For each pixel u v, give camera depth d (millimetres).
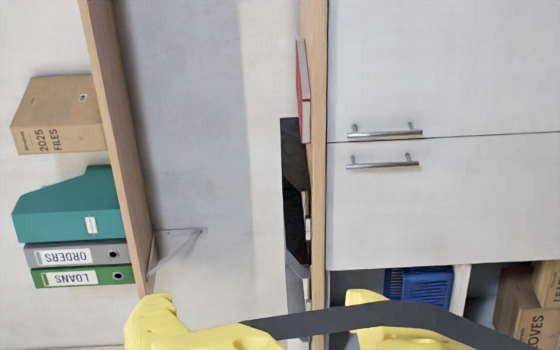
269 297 2582
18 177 2225
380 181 1705
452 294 2075
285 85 2069
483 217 1785
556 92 1578
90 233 2031
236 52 2001
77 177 2142
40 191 2083
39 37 1951
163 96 2075
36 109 1876
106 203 2017
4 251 2402
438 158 1672
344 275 2494
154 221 2351
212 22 1945
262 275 2516
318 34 1460
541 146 1663
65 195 2060
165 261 2267
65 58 1991
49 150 1866
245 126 2147
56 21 1925
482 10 1456
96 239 2095
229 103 2097
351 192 1721
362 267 1870
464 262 1874
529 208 1773
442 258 1862
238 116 2125
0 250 2399
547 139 1652
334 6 1438
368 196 1731
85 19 1643
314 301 1922
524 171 1704
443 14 1458
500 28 1481
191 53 1997
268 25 1956
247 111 2116
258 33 1969
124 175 1945
